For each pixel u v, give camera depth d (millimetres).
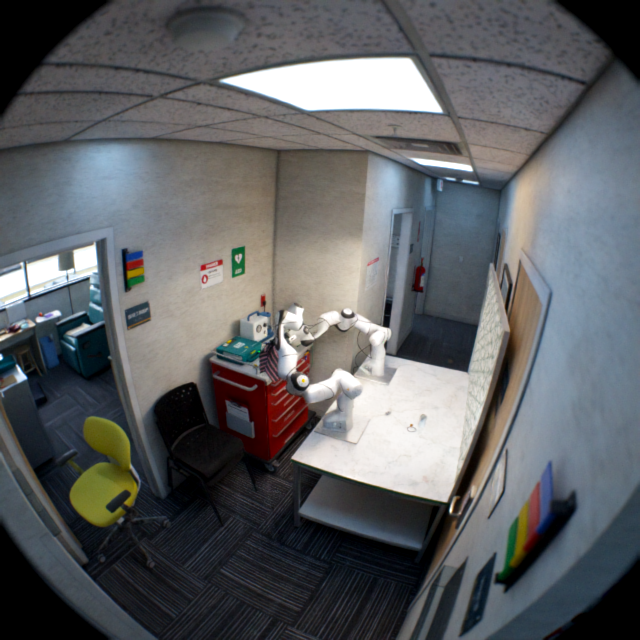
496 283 2100
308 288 3241
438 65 599
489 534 765
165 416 2204
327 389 2111
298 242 3139
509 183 3296
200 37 401
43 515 1276
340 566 1996
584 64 350
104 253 1654
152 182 1828
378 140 1932
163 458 2354
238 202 2640
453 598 776
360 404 2622
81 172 1346
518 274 1740
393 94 924
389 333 2951
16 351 3237
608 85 345
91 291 4068
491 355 1760
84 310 4578
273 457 2799
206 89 859
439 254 6378
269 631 1441
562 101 583
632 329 322
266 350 2415
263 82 851
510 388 1275
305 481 2791
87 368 3668
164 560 1809
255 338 2849
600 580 247
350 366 3307
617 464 271
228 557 1966
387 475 1931
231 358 2531
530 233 1448
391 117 1264
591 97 454
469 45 455
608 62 304
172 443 2270
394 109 1128
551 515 364
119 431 1799
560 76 457
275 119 1489
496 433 1307
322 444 2173
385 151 2560
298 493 2151
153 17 339
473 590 612
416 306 6823
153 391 2199
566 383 574
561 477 442
